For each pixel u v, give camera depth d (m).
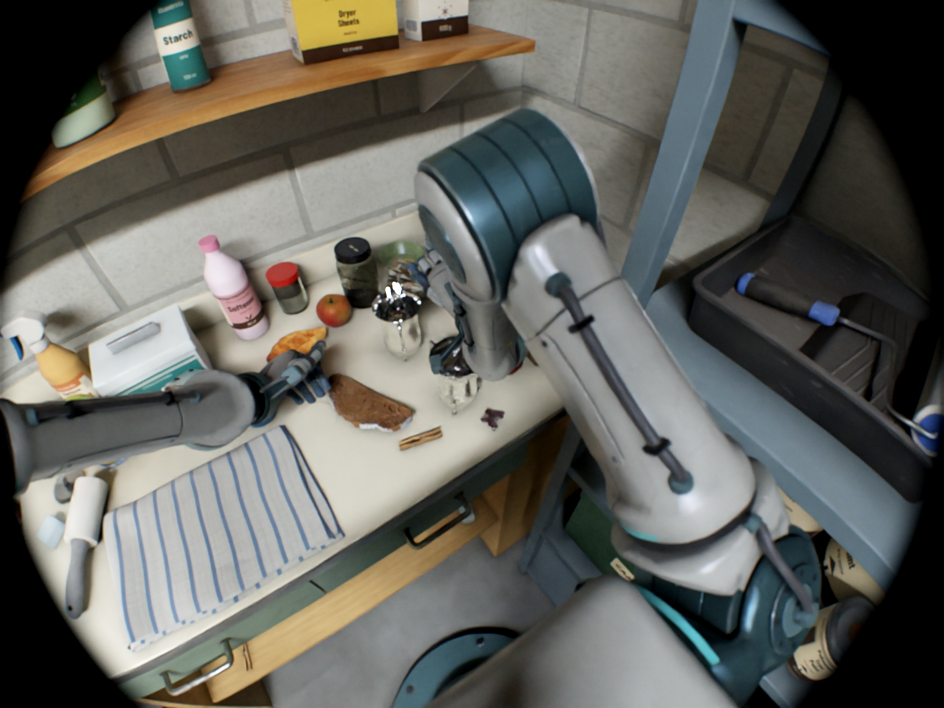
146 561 0.538
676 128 0.313
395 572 1.032
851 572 0.504
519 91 0.948
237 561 0.547
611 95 0.766
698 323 0.458
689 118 0.300
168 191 0.664
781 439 0.382
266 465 0.644
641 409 0.212
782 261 0.565
